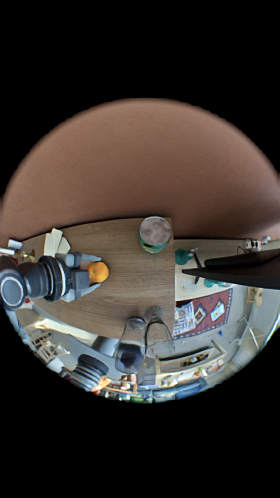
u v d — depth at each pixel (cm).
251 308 87.0
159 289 26.4
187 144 7.2
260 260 13.4
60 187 12.5
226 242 58.7
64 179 11.0
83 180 13.3
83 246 28.7
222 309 92.5
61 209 20.4
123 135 6.1
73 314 24.7
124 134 6.0
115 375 17.8
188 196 20.8
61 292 8.5
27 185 5.5
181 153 9.2
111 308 25.5
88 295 26.2
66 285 9.8
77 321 24.2
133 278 27.0
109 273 27.3
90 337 89.3
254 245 54.5
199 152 8.1
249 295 90.1
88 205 22.4
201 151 7.7
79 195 17.4
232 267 25.9
